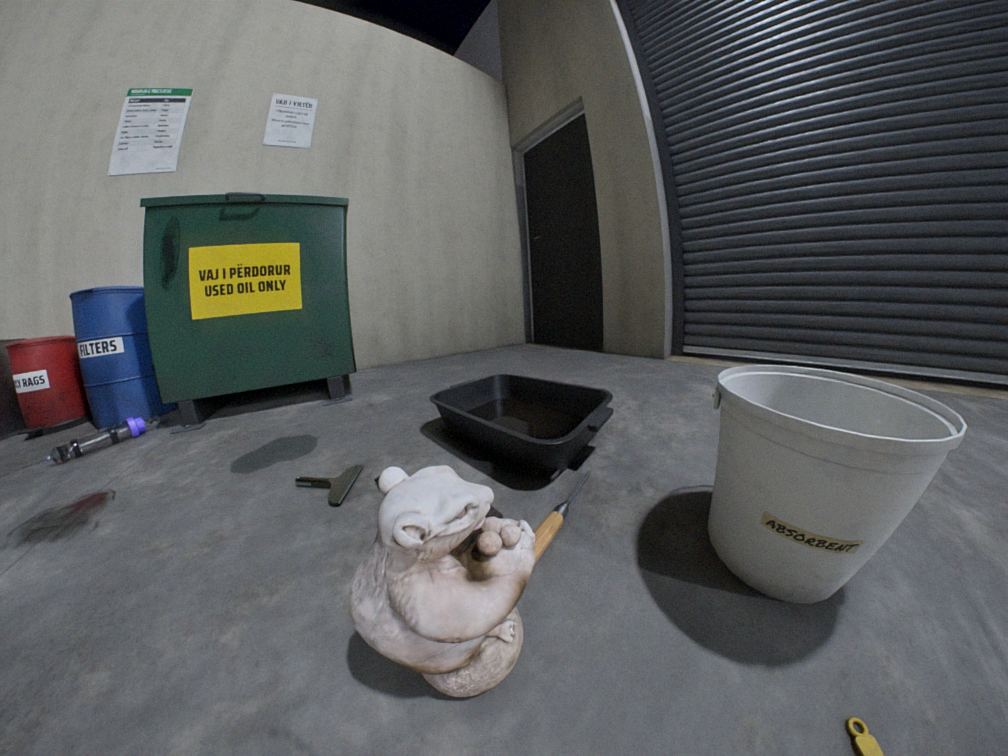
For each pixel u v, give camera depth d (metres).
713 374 0.912
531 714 0.088
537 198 2.044
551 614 0.175
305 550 0.227
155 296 0.411
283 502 0.306
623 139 1.215
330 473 0.409
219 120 0.676
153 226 0.372
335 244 0.812
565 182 1.772
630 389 0.848
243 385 0.636
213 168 0.735
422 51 1.340
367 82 1.165
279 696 0.067
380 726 0.070
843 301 0.618
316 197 0.728
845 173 0.484
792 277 0.799
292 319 0.741
